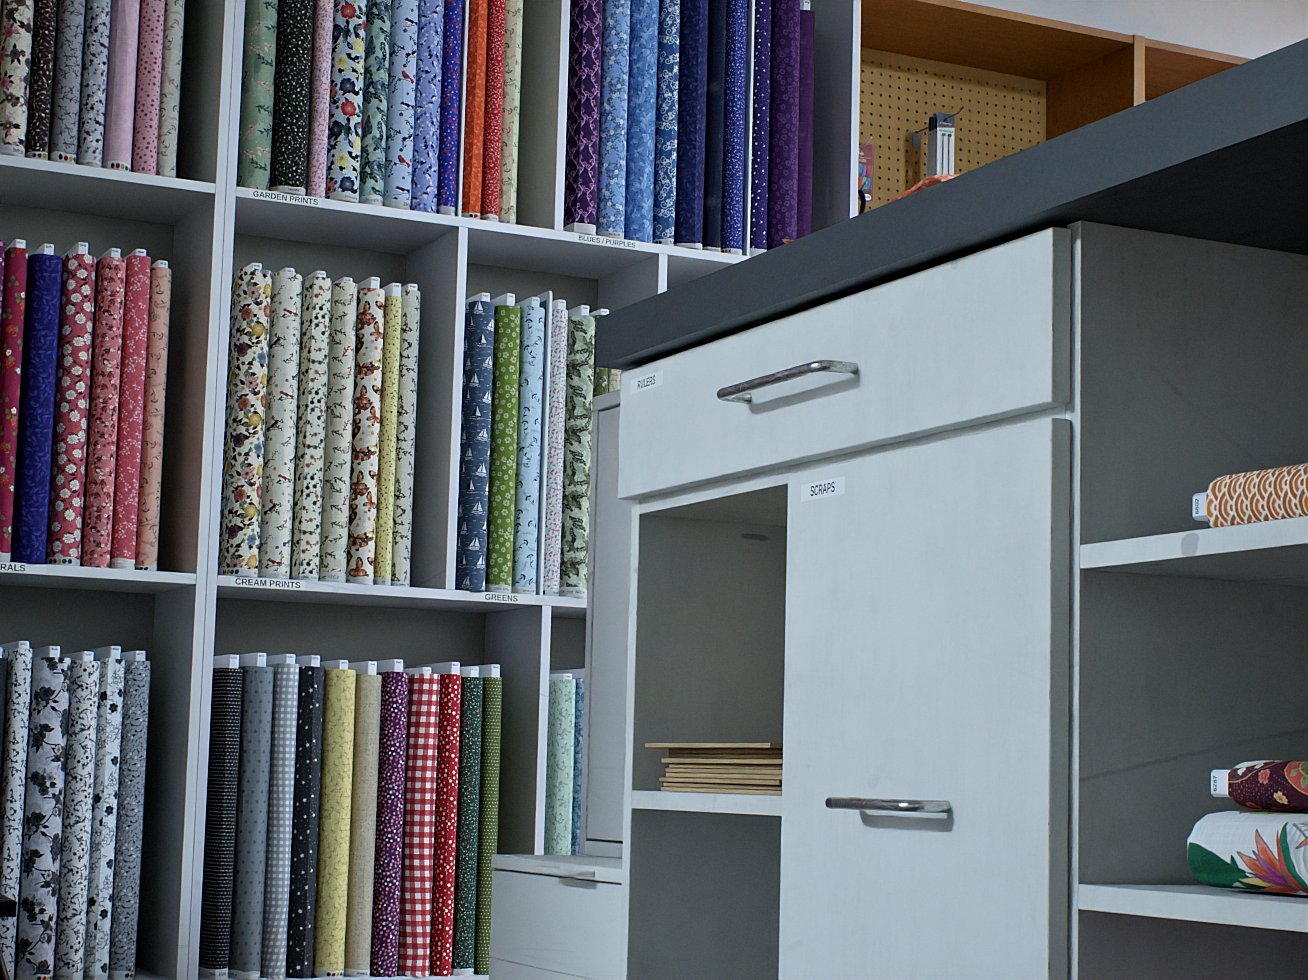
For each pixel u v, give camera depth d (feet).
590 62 15.265
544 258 15.622
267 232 15.076
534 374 14.911
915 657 6.116
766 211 15.774
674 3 15.629
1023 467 5.740
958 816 5.880
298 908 13.903
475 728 14.534
